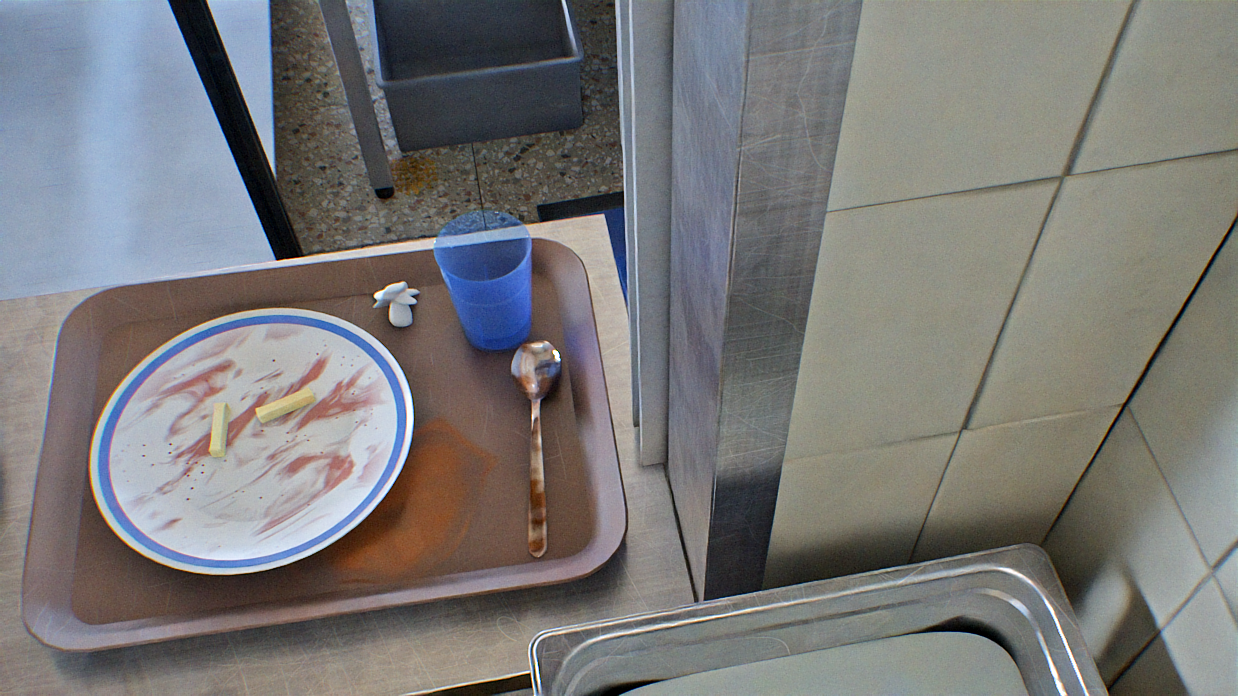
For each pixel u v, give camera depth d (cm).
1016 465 73.4
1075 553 79.4
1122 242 56.0
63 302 98.9
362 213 227.2
